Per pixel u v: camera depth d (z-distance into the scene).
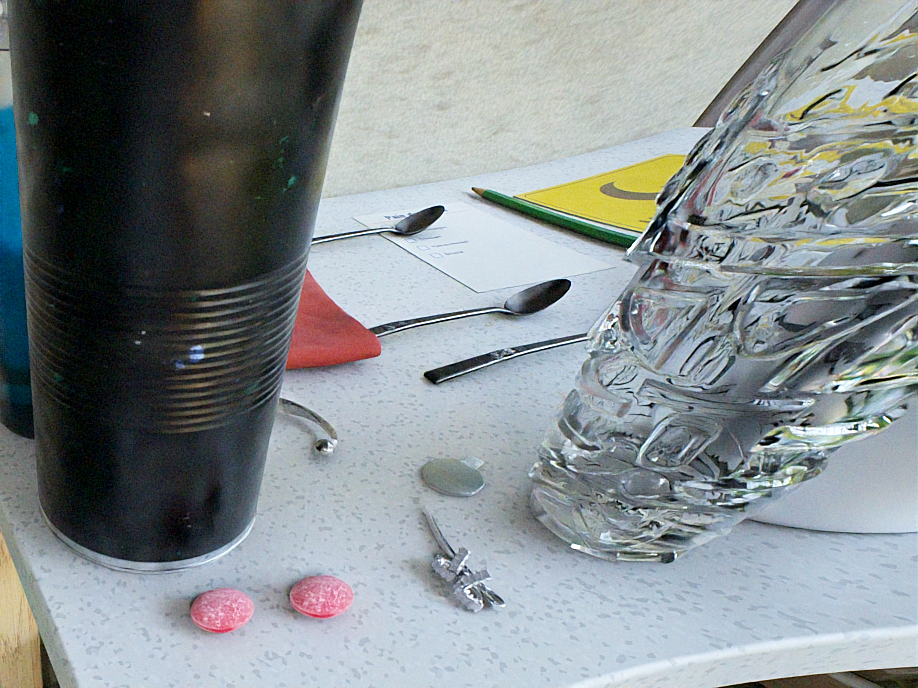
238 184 0.196
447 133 0.632
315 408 0.384
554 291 0.454
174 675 0.259
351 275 0.507
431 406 0.383
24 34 0.194
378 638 0.269
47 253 0.228
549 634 0.269
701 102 0.702
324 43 0.183
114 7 0.172
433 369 0.403
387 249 0.539
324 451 0.343
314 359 0.402
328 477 0.340
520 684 0.253
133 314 0.222
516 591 0.285
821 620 0.275
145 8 0.170
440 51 0.584
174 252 0.207
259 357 0.241
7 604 0.743
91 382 0.245
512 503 0.324
